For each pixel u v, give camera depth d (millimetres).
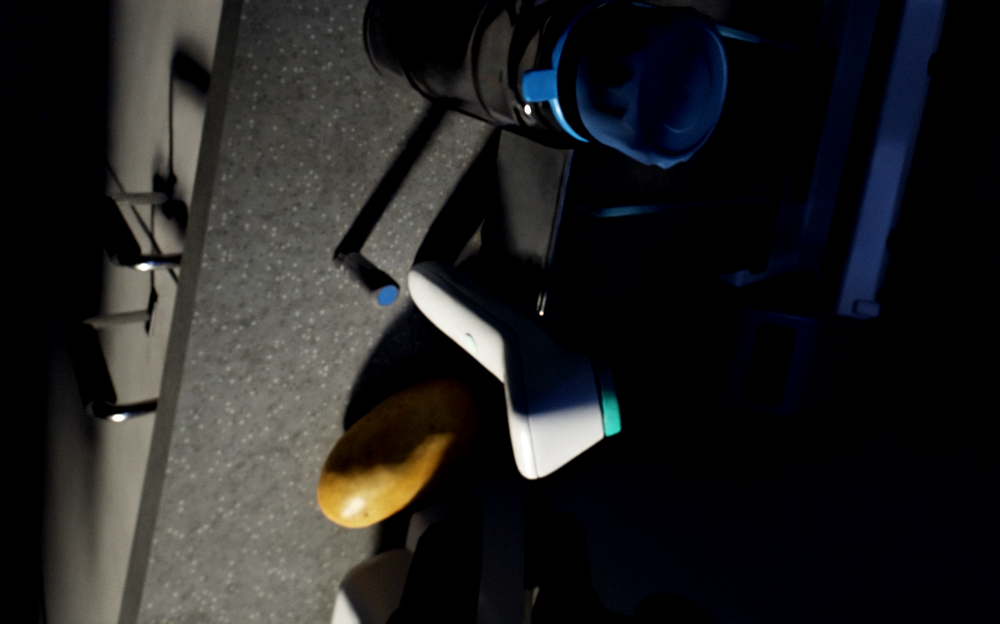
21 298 937
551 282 329
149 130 497
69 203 730
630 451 452
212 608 311
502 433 425
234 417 300
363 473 308
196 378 285
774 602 346
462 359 389
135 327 470
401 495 318
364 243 329
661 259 392
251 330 297
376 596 306
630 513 391
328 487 308
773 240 497
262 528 320
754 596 348
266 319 301
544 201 333
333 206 313
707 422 510
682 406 527
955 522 448
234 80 272
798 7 448
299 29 286
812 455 493
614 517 385
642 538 373
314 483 335
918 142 666
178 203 422
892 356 665
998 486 504
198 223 284
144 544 294
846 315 430
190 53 434
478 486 388
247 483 310
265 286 298
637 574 346
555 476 410
